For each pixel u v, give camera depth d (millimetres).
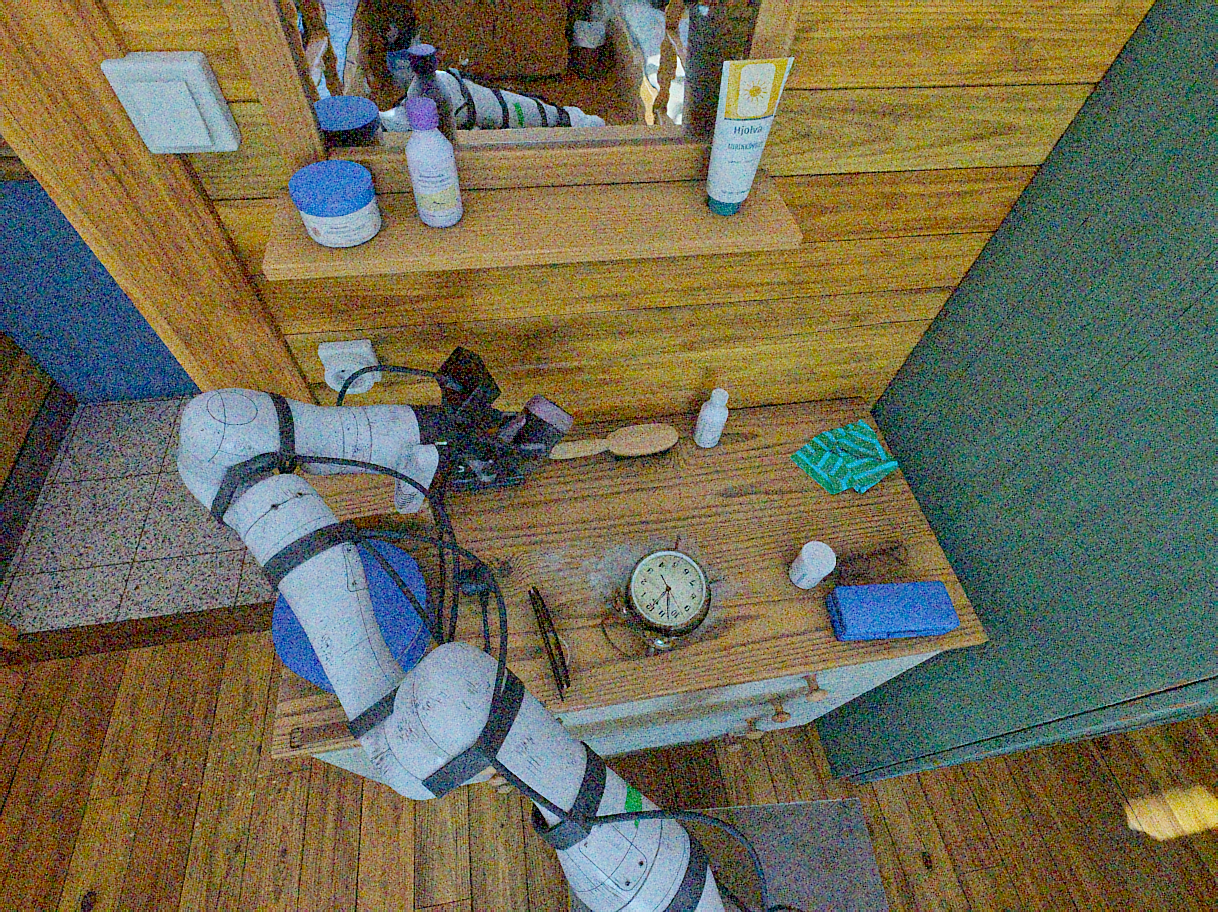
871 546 928
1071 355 729
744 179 592
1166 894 1372
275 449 523
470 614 832
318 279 711
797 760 1489
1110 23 614
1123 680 706
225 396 508
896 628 809
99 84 499
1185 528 623
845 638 826
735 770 1469
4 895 1258
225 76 525
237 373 788
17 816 1336
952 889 1355
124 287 678
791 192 719
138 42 495
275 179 606
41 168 561
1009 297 810
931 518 1013
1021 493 824
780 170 692
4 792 1360
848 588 838
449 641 527
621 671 800
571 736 502
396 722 448
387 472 551
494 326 819
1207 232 576
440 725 431
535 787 447
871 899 806
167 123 517
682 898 466
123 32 487
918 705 1102
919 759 1118
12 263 1544
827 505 966
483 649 806
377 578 770
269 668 1544
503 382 917
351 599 497
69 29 466
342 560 498
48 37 468
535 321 823
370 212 554
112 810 1352
